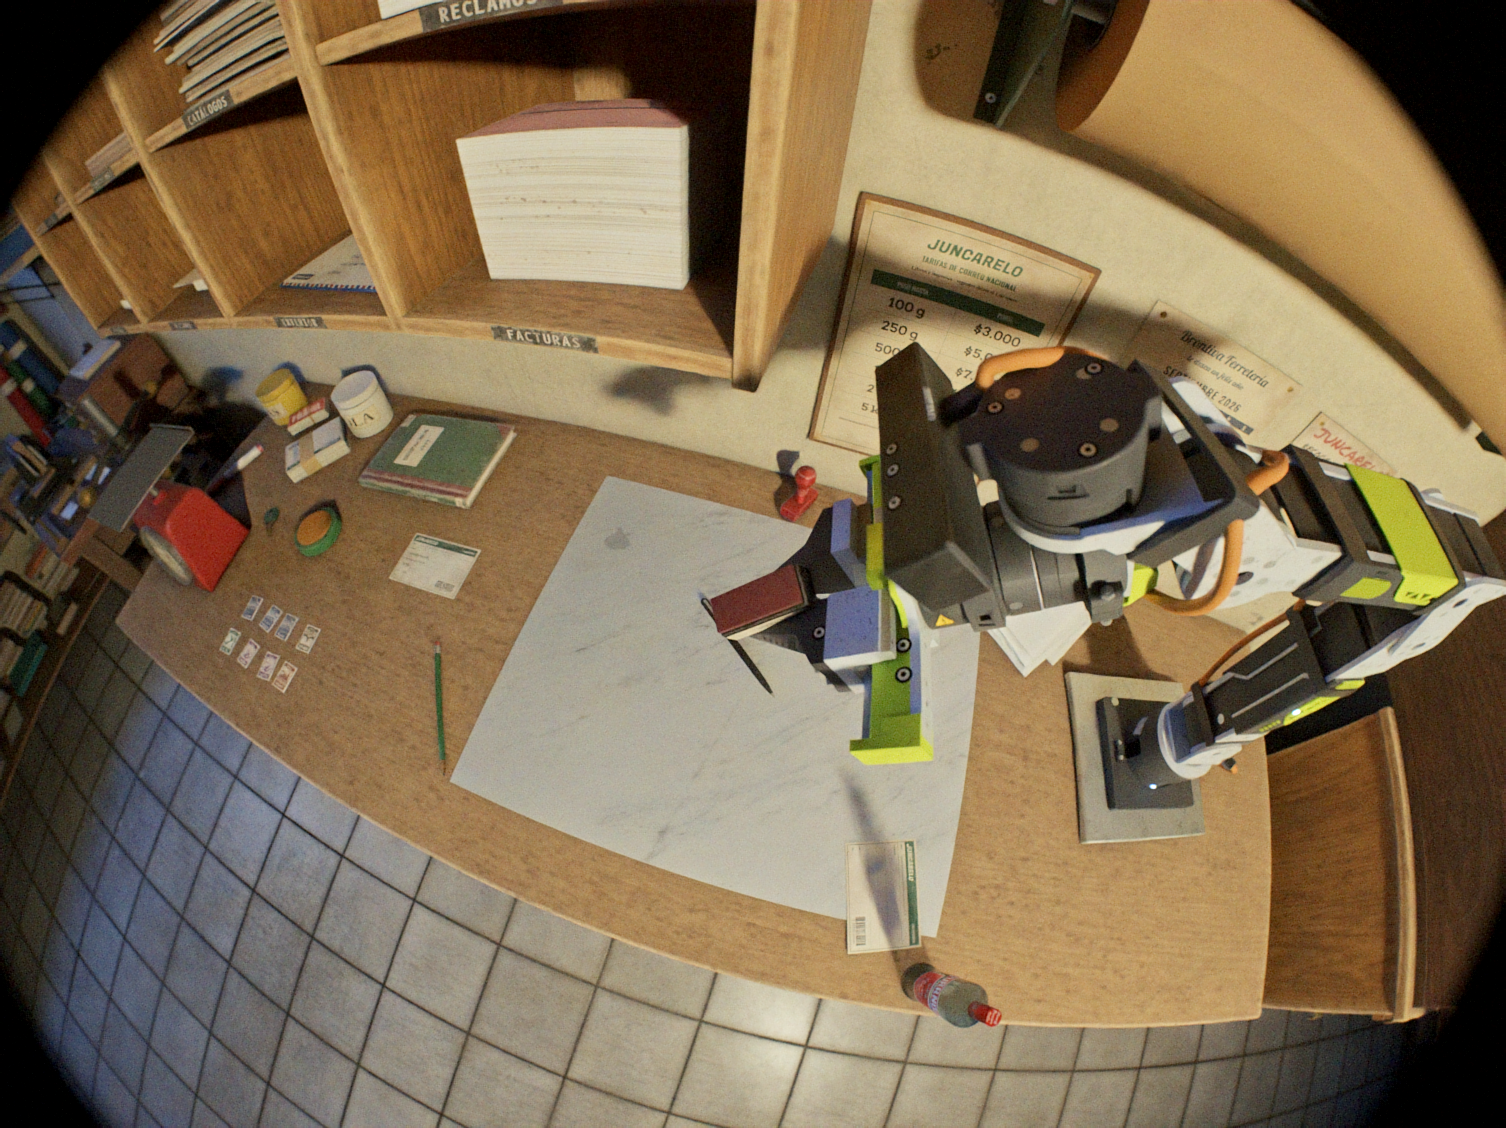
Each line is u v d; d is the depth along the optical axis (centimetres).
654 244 26.9
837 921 44.4
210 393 95.2
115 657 133.8
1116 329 38.3
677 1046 101.7
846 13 17.0
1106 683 56.7
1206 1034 93.8
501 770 49.6
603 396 68.2
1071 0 12.1
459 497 64.6
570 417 73.8
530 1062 95.8
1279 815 54.1
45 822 92.5
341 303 29.7
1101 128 16.7
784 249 22.7
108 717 121.2
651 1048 101.0
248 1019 85.1
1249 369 34.0
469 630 57.3
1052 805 50.3
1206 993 37.5
